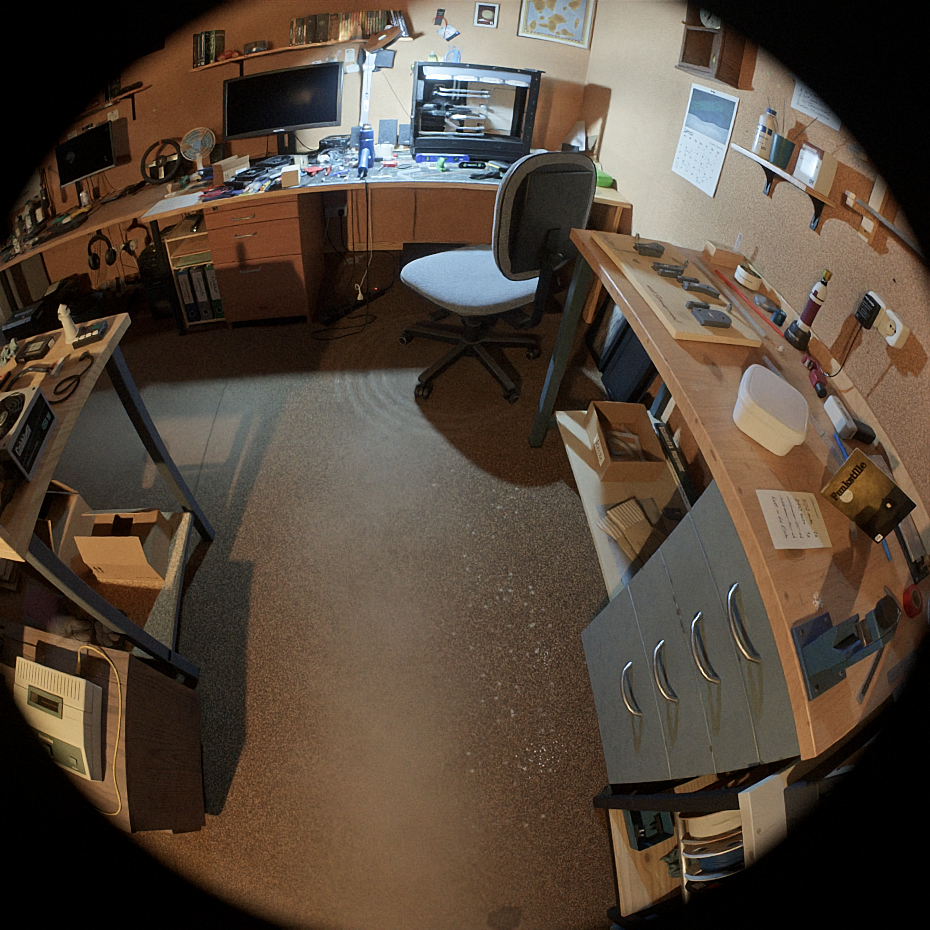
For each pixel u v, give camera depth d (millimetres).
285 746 999
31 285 1950
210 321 2119
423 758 1028
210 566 1322
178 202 1553
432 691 1159
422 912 697
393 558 1419
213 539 1380
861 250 656
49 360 678
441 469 1656
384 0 1420
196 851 702
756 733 469
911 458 593
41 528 849
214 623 1202
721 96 960
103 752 521
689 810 537
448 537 1484
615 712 959
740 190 1059
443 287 1574
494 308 1548
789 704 418
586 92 1929
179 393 1804
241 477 1557
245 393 1828
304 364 1965
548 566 1441
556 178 1156
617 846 765
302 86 1542
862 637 319
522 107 1867
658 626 813
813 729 346
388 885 753
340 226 2565
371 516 1510
